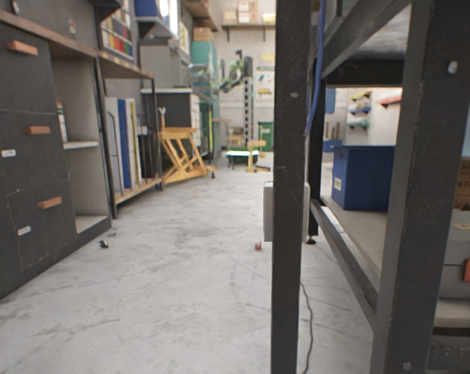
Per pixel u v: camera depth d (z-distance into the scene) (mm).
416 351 605
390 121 5707
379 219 1380
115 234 2108
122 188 2770
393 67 1729
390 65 1727
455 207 1563
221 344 1068
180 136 3873
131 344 1068
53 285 1463
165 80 4267
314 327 1159
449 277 729
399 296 575
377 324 660
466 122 493
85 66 1995
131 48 4001
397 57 1668
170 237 2089
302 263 1696
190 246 1934
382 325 631
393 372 619
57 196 1662
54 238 1642
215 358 1004
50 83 1598
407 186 526
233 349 1044
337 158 1633
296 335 577
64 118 2084
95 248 1903
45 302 1322
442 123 494
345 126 8971
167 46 4155
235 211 2724
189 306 1292
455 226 809
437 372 949
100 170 2168
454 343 634
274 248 534
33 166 1489
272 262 542
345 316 1226
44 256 1570
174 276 1549
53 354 1022
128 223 2389
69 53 1868
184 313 1244
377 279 1521
